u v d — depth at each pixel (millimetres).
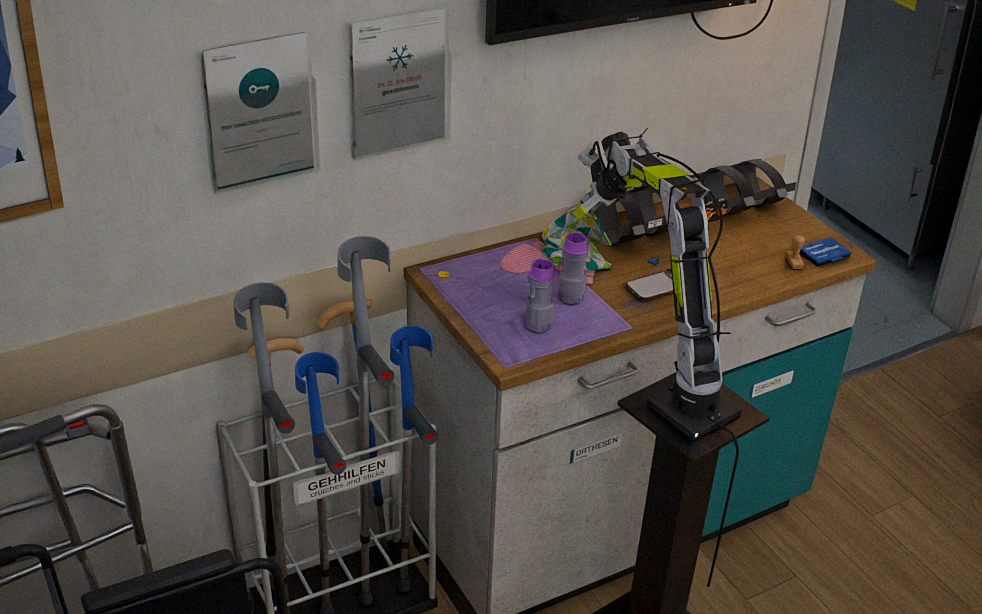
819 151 4681
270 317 2595
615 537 2888
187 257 2415
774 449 3037
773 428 2982
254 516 2541
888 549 3223
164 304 2446
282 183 2435
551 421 2533
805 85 3049
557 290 2643
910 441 3618
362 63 2352
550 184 2798
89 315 2368
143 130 2216
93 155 2190
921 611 3029
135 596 2077
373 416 2914
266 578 2657
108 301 2374
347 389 2787
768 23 2867
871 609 3036
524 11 2406
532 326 2491
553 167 2774
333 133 2432
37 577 2655
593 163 2570
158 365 2513
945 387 3854
